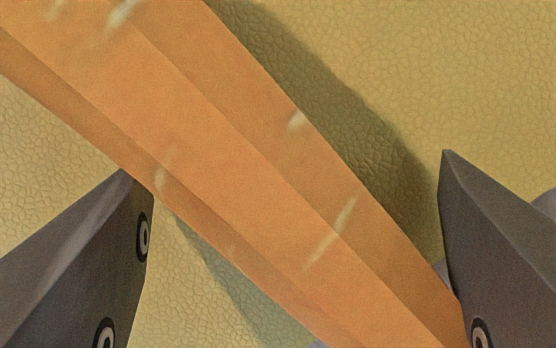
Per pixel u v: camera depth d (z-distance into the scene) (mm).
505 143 130
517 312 94
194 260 137
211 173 100
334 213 105
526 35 124
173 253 137
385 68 125
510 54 125
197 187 100
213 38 100
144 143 98
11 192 133
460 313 115
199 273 138
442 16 122
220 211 102
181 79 96
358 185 109
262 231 103
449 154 121
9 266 92
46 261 93
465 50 124
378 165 131
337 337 112
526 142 130
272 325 142
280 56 124
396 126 129
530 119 128
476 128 129
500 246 97
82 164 131
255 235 103
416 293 111
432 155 131
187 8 99
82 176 132
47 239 98
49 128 129
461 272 114
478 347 108
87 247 97
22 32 93
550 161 131
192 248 137
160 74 96
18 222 135
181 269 138
